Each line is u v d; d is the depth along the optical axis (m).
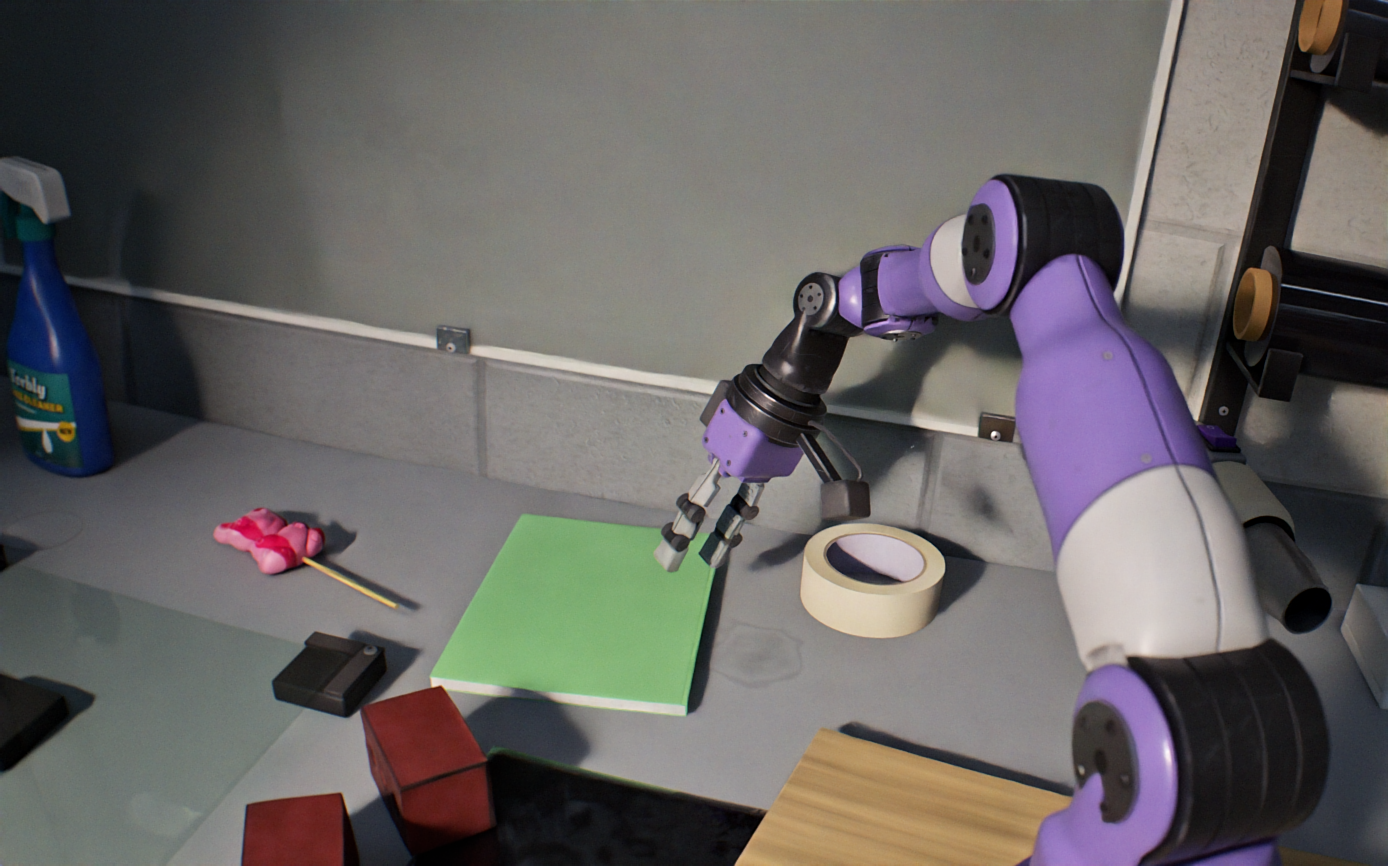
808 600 0.779
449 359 0.848
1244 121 0.778
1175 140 0.784
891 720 0.676
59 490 0.699
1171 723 0.317
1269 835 0.337
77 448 0.710
